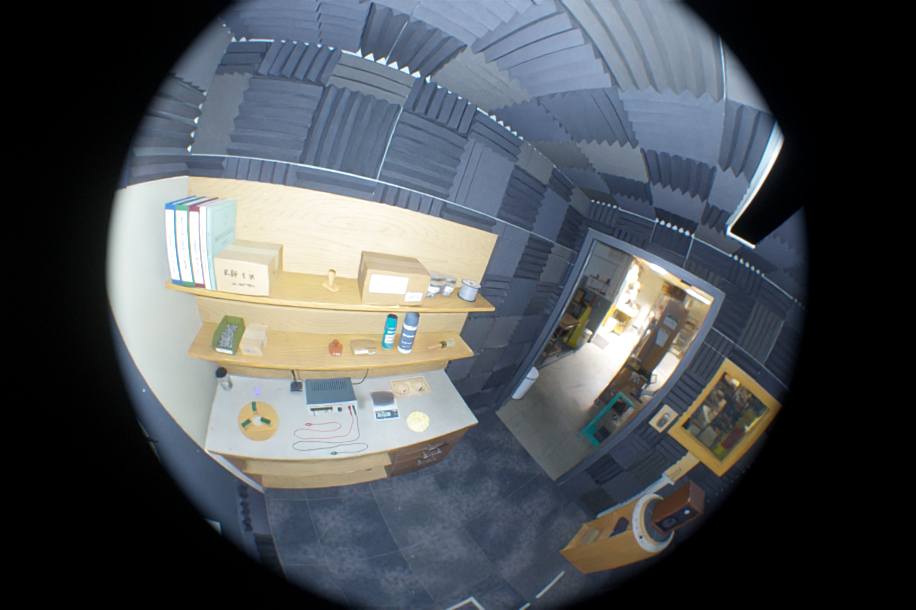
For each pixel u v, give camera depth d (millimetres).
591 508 793
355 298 663
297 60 313
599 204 1335
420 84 555
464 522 793
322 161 538
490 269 1124
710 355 563
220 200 347
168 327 212
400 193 748
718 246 574
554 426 1919
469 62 434
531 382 2171
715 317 592
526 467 1358
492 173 876
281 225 562
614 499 687
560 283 1624
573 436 1779
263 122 355
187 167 225
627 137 474
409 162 709
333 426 694
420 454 932
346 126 519
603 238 1334
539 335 1744
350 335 876
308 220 613
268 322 648
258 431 447
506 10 198
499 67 419
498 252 1133
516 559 471
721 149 186
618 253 4075
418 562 419
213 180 338
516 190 979
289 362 581
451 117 698
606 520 562
